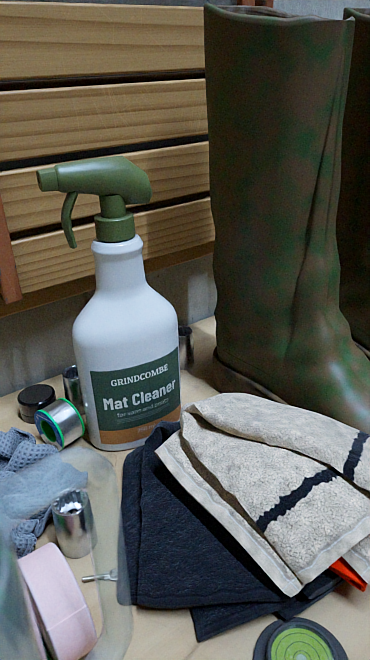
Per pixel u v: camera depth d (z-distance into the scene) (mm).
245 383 519
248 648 315
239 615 323
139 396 455
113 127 481
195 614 331
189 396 555
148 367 446
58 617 279
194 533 366
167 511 388
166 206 561
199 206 583
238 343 510
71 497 381
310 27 343
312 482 339
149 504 396
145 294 431
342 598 342
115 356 427
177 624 330
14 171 442
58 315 581
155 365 449
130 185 385
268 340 481
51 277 503
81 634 284
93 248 404
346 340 464
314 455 354
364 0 686
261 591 326
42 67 422
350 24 359
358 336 578
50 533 398
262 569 339
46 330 579
